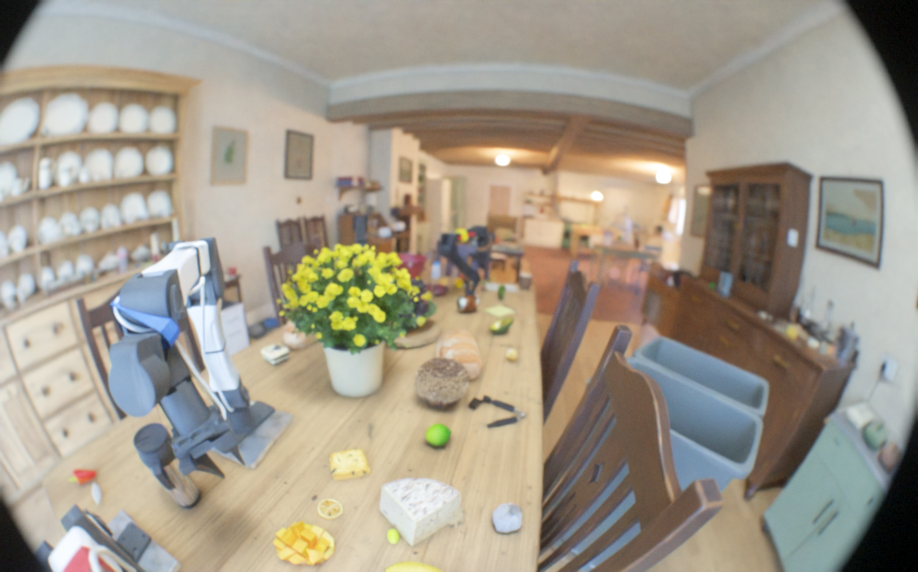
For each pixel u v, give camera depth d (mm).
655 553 152
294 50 2308
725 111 1694
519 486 517
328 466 541
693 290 1953
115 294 535
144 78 1011
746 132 1455
